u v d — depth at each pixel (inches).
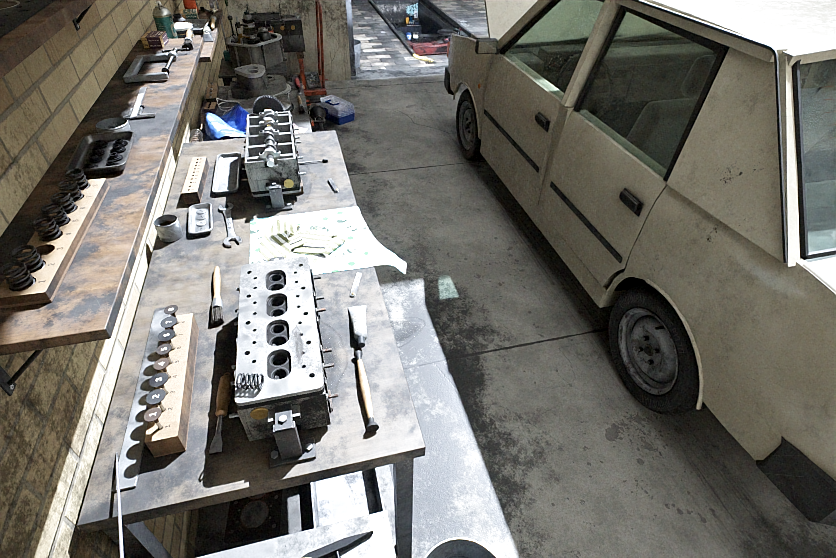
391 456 38.08
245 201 66.17
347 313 49.89
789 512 69.35
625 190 76.10
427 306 100.68
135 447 37.74
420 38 273.96
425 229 122.27
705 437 78.38
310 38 193.66
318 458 37.58
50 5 27.44
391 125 171.58
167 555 43.30
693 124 65.85
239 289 44.52
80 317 26.00
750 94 58.18
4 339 24.70
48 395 34.18
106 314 26.21
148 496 35.07
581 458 75.14
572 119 89.90
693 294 65.21
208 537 55.73
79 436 37.37
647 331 78.09
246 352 38.69
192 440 38.55
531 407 82.14
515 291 104.82
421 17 343.14
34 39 23.41
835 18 62.81
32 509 30.69
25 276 26.35
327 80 205.64
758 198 56.24
